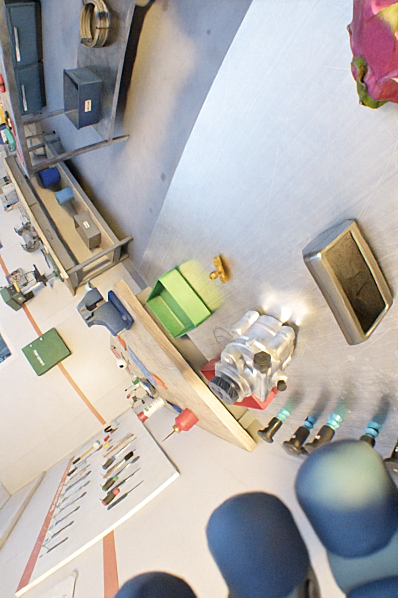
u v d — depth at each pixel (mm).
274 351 263
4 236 2693
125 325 767
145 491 744
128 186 2170
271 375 258
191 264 389
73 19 1278
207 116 211
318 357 278
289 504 389
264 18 115
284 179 194
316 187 176
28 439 2018
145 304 774
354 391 255
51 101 2467
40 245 2844
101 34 920
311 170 171
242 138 200
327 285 154
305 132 156
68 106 1482
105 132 1574
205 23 778
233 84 170
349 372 248
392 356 192
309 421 356
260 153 196
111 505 750
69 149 2822
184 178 289
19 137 1031
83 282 2804
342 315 156
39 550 586
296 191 192
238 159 217
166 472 807
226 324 409
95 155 2337
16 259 2666
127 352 1410
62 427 2214
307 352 290
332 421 298
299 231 212
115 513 680
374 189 141
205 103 202
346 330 159
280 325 294
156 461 946
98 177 2575
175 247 397
